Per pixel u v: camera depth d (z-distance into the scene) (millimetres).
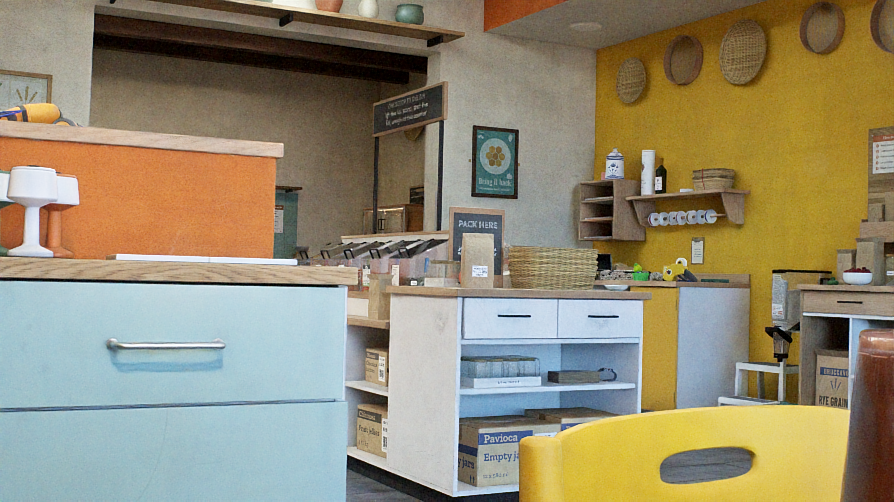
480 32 7718
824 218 6179
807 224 6292
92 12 6400
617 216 7501
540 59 7967
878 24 5872
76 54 6353
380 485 4479
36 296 1506
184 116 10680
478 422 4113
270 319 1675
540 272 4327
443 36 7378
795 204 6380
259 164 2128
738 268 6788
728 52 6893
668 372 6441
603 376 4464
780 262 6472
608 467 799
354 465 4776
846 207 6038
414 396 4143
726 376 6583
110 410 1555
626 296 4198
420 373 4105
